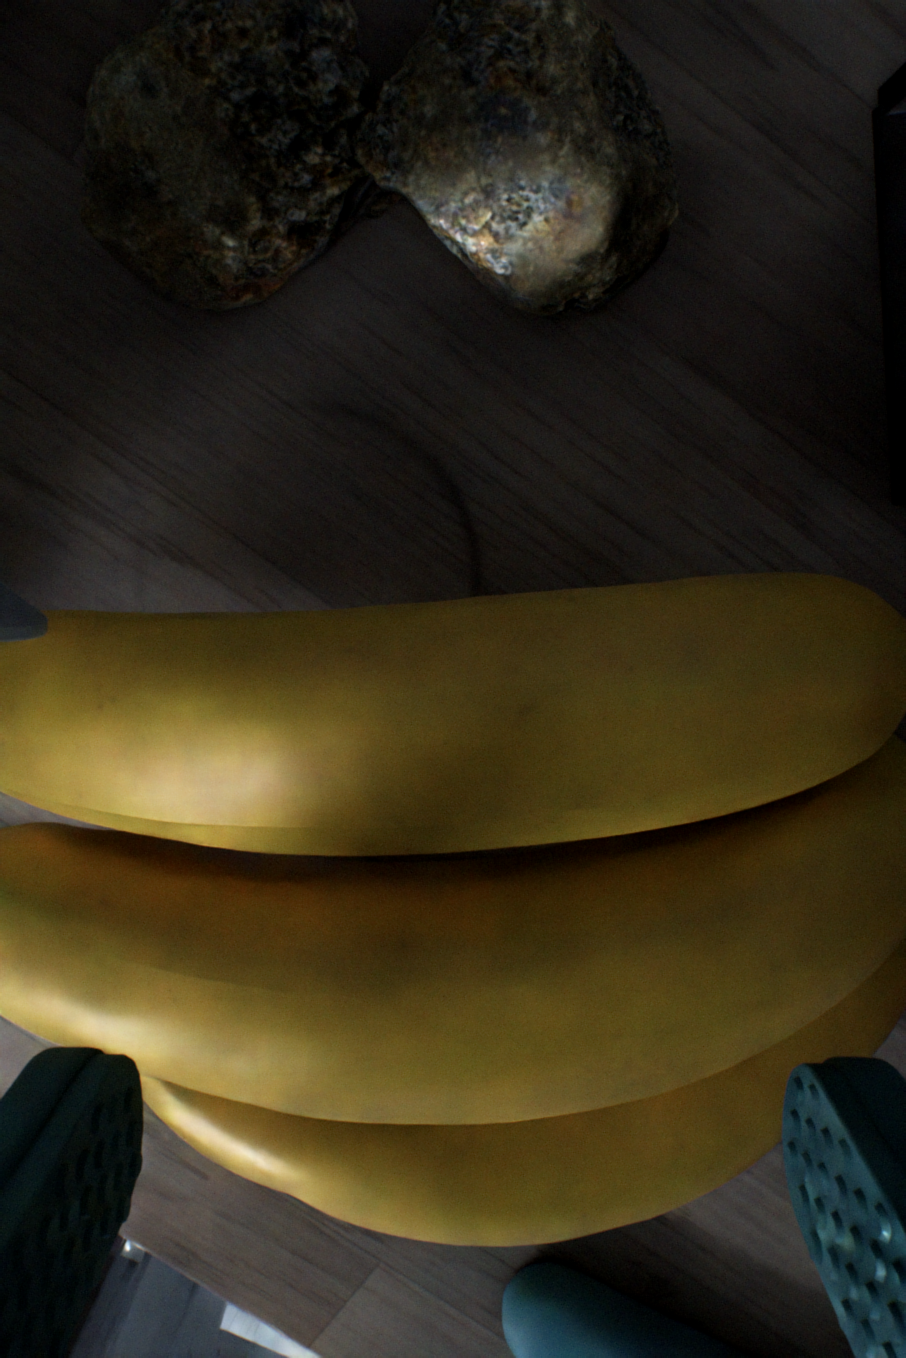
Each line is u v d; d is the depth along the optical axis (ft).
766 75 0.589
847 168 0.598
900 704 0.428
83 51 0.592
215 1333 1.273
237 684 0.387
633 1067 0.393
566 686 0.362
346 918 0.420
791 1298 0.753
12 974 0.443
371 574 0.651
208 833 0.411
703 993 0.390
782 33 0.585
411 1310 0.760
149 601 0.656
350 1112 0.414
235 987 0.409
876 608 0.423
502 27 0.488
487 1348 0.766
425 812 0.374
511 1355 0.767
